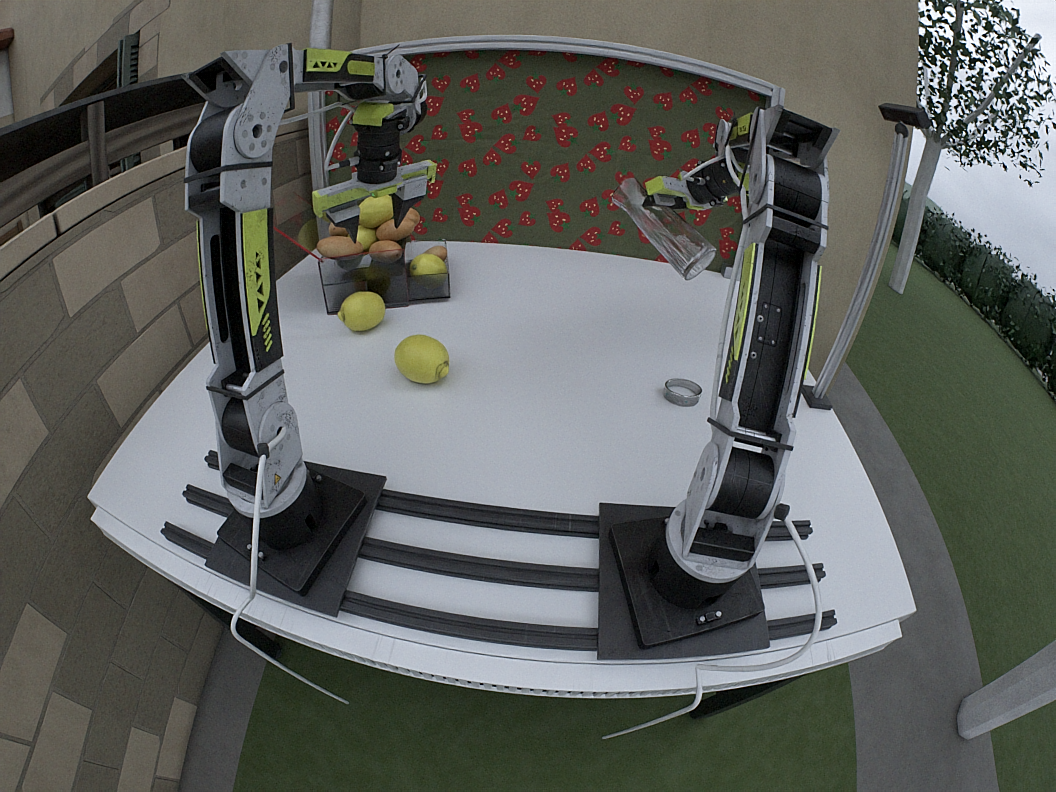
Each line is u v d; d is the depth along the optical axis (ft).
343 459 1.726
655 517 1.426
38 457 1.095
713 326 2.846
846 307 4.450
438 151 3.287
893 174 1.250
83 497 1.512
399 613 1.173
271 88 0.678
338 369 2.221
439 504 1.523
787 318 1.037
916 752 1.503
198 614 2.673
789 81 2.840
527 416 2.010
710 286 3.437
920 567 3.629
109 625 1.481
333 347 2.388
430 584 1.323
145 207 1.842
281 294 2.968
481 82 2.842
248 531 1.234
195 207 0.731
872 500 1.603
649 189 1.856
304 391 2.059
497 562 1.343
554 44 2.493
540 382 2.216
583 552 1.459
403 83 1.278
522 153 3.260
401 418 1.951
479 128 3.130
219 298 0.963
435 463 1.753
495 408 2.042
